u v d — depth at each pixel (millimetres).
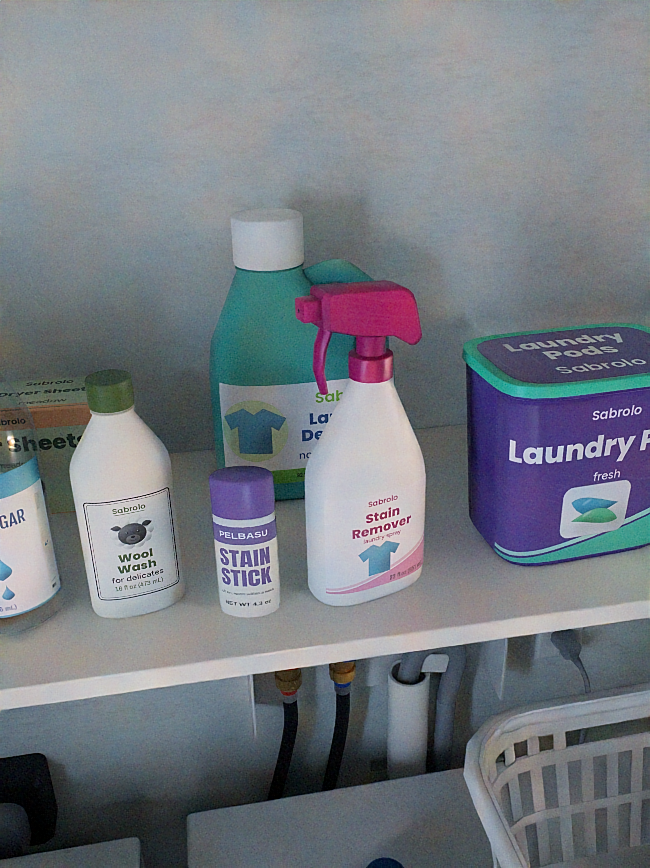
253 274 772
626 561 744
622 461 706
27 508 633
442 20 815
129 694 1082
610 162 907
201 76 796
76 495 637
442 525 803
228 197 847
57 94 779
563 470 694
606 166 908
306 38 799
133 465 632
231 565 661
